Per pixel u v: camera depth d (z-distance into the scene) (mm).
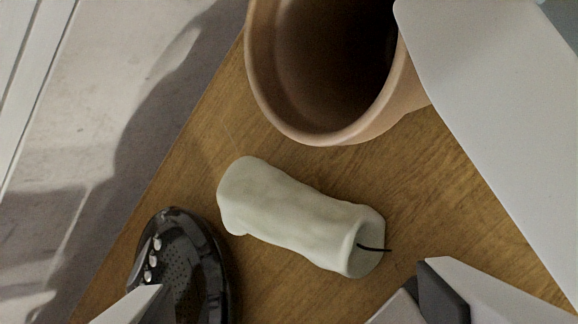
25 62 438
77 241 742
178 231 514
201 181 555
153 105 622
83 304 721
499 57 207
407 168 402
